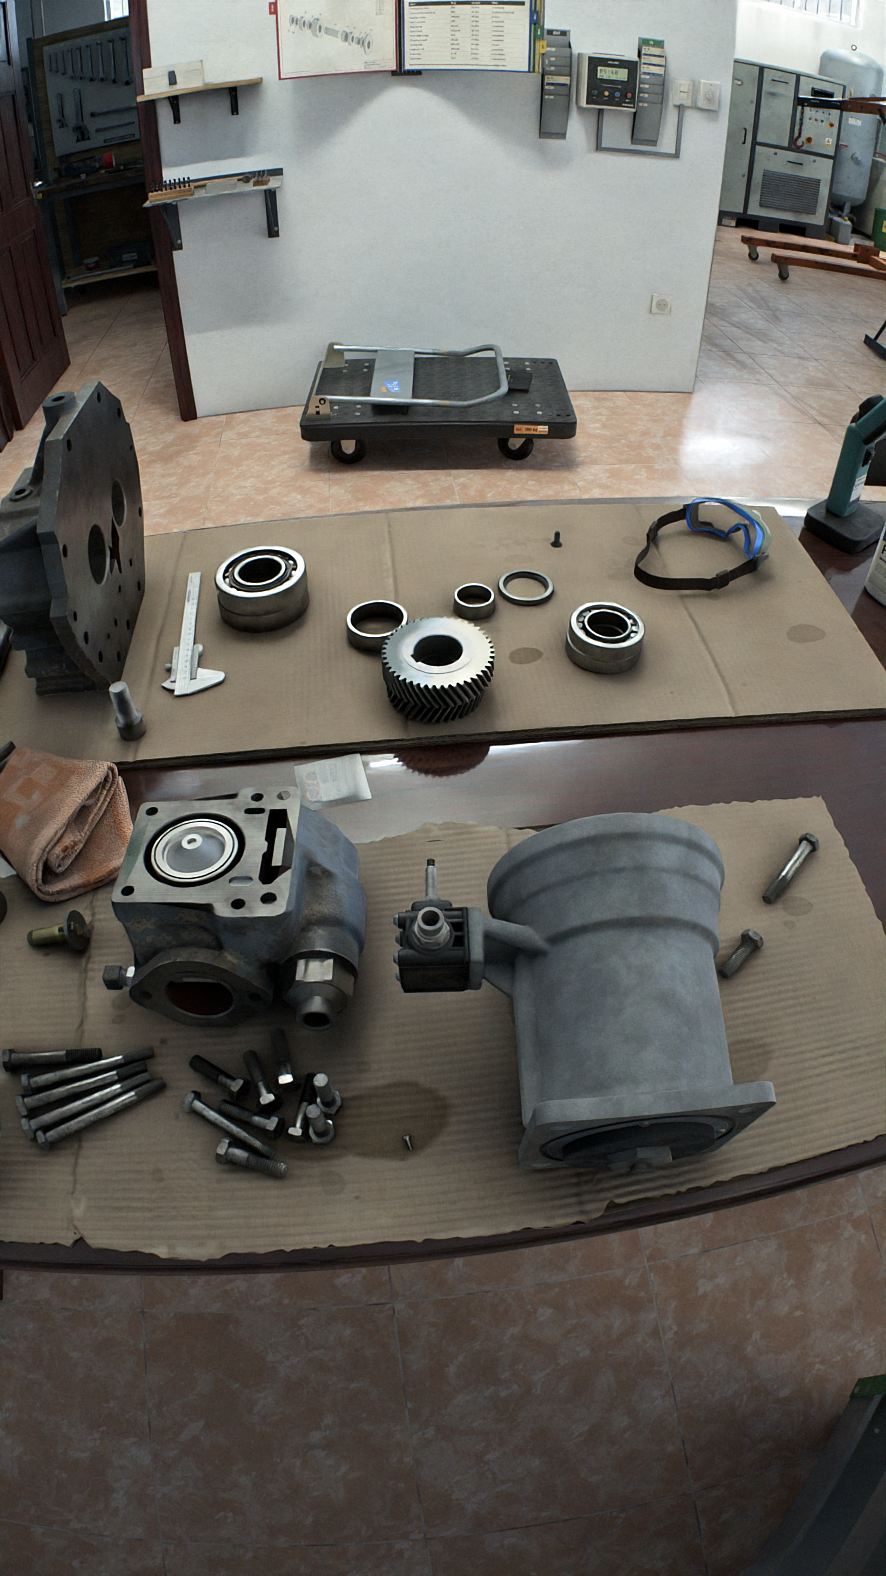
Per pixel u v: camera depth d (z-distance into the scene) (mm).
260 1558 860
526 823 819
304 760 872
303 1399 1045
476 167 2471
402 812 828
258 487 2688
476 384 2781
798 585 1066
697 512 1128
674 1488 938
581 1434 1009
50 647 888
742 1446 974
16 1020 667
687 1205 581
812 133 5186
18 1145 594
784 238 5817
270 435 2950
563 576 1062
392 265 2733
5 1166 580
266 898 623
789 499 1242
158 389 3320
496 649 967
